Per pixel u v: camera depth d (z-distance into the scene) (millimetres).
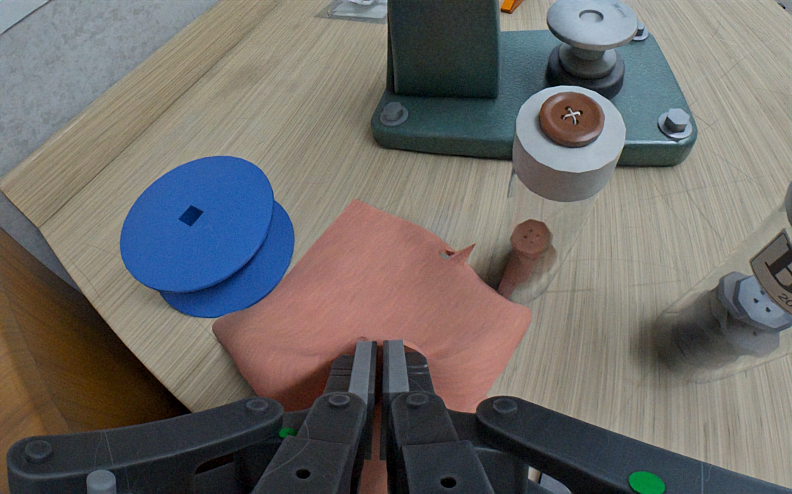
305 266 156
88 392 104
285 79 352
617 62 131
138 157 326
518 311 80
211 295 164
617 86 125
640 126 103
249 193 183
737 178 56
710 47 108
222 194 190
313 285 135
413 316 99
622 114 115
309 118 284
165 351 138
